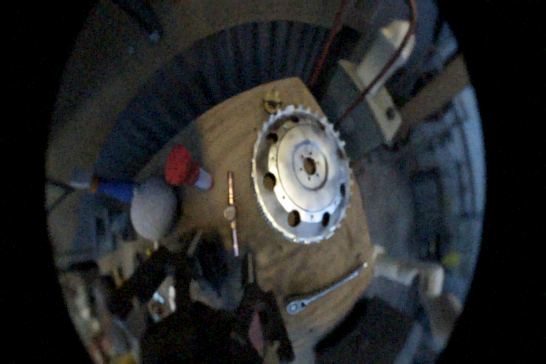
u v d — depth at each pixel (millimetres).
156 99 195
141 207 107
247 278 91
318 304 185
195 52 187
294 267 204
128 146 205
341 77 306
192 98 302
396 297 780
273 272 201
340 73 300
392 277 186
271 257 206
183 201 216
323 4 103
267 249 210
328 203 199
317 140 225
